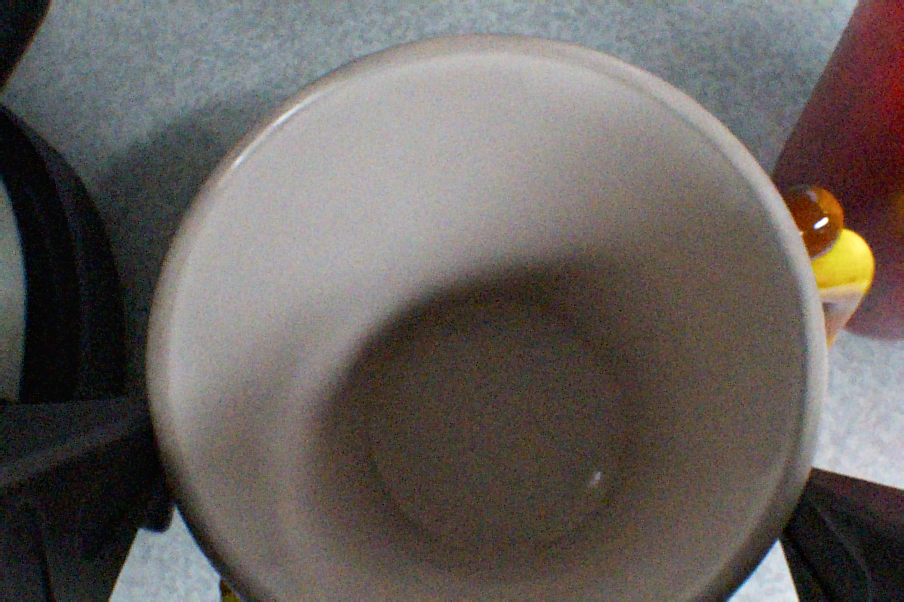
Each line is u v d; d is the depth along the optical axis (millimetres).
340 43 219
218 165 94
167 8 228
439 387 186
